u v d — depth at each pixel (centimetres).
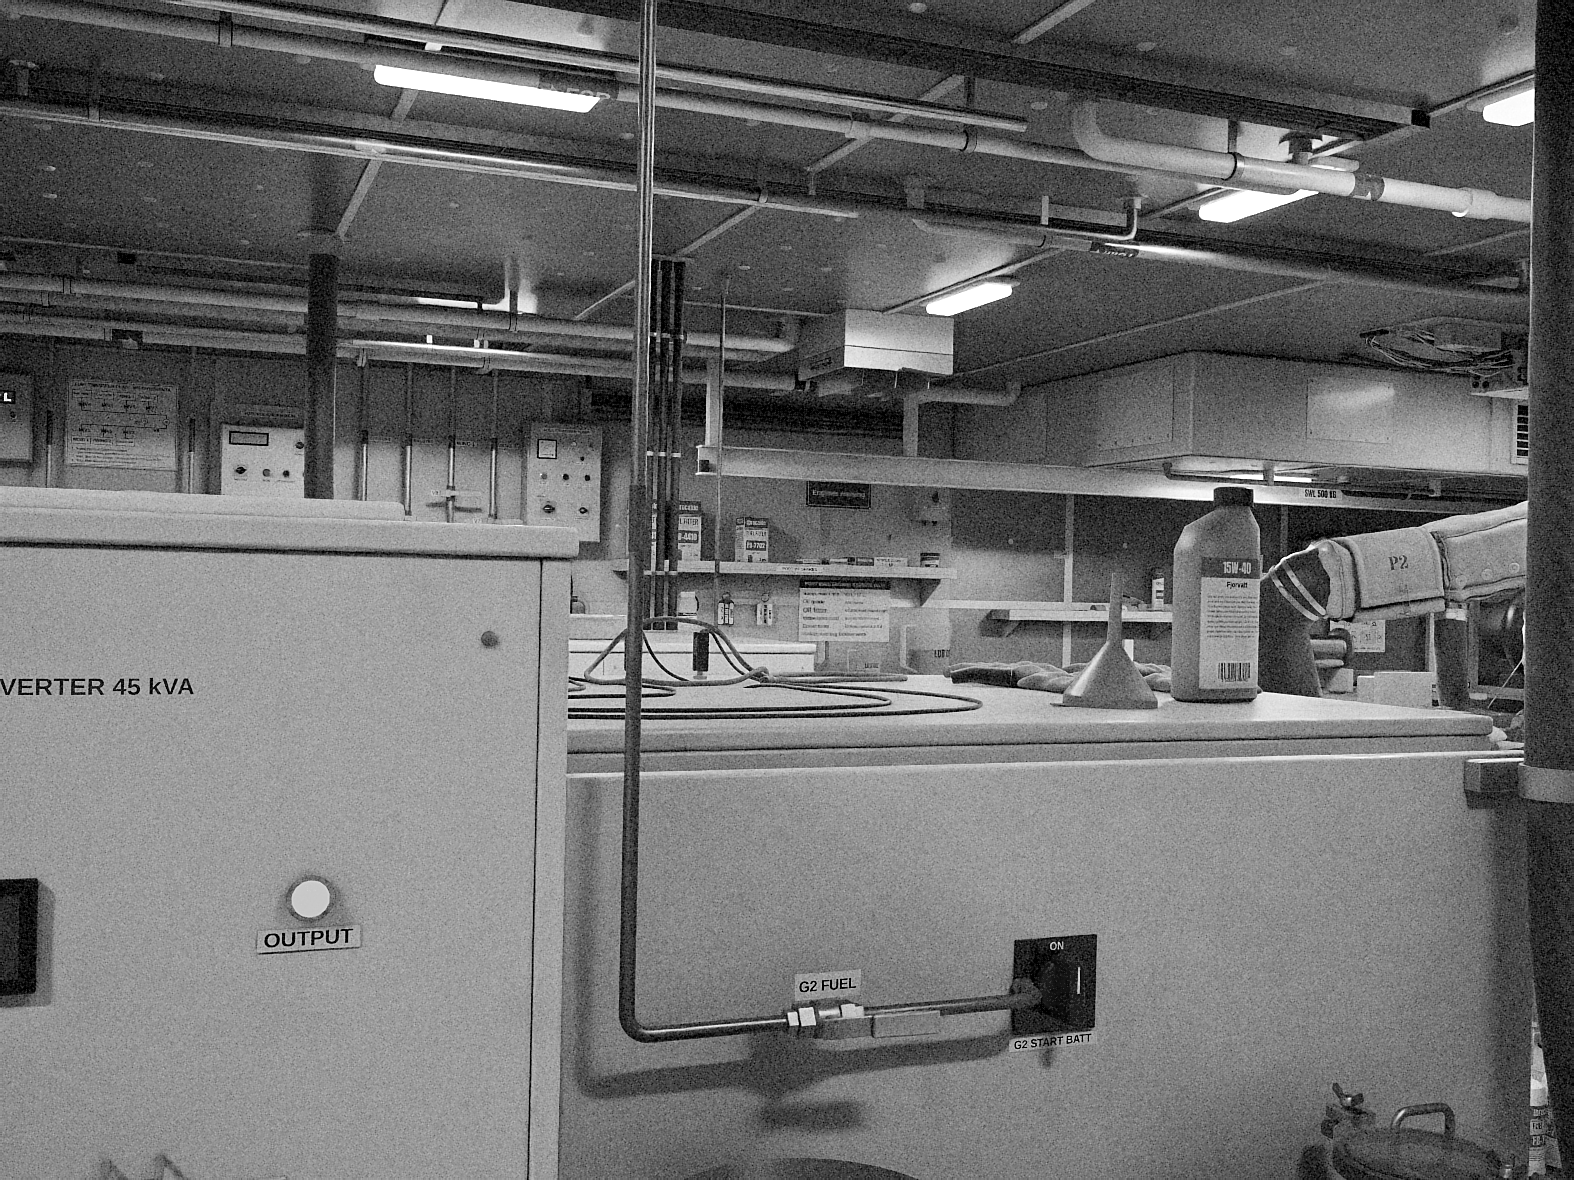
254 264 411.5
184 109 271.4
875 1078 127.6
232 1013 70.1
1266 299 428.9
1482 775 149.6
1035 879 133.2
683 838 121.2
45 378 540.6
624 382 619.2
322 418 371.2
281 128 259.0
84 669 67.7
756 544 623.2
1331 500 627.8
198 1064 69.6
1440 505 649.5
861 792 126.9
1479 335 458.8
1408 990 148.9
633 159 294.5
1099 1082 135.8
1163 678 191.8
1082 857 135.0
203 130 254.8
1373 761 147.0
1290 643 521.5
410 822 73.0
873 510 661.1
